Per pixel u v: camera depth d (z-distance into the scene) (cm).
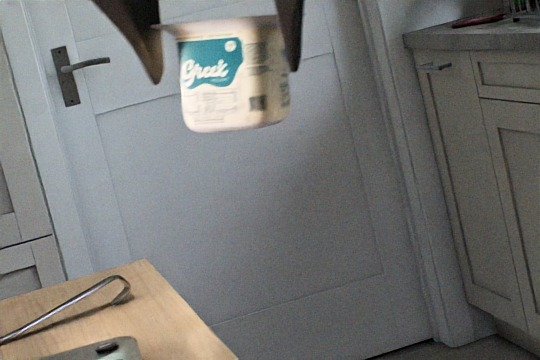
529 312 324.1
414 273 376.1
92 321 119.2
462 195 349.8
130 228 354.7
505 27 297.8
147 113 352.6
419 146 359.3
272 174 363.2
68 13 344.5
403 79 356.1
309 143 364.9
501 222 325.9
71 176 345.4
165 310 116.7
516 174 310.6
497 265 338.8
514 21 310.4
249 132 360.2
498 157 316.5
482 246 345.6
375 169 369.8
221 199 360.3
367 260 372.9
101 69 347.4
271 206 364.1
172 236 357.9
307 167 365.5
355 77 365.4
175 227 357.8
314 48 361.5
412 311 377.2
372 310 374.1
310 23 360.5
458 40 315.7
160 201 356.0
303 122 363.8
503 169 315.5
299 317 368.7
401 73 355.8
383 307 374.8
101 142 350.3
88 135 348.4
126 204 353.8
